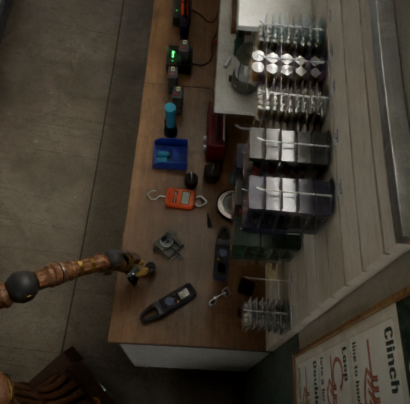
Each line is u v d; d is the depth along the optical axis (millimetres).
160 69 2365
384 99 827
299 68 1253
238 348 1819
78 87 3377
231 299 1895
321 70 1262
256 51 1261
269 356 1906
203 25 2505
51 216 2952
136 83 3428
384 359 815
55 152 3144
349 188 980
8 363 2587
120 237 2921
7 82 3351
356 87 991
